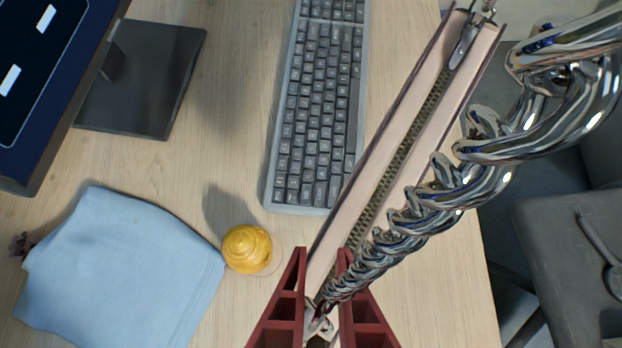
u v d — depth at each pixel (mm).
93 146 523
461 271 454
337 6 597
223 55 586
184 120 539
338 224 171
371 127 534
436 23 611
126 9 488
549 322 701
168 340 422
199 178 503
